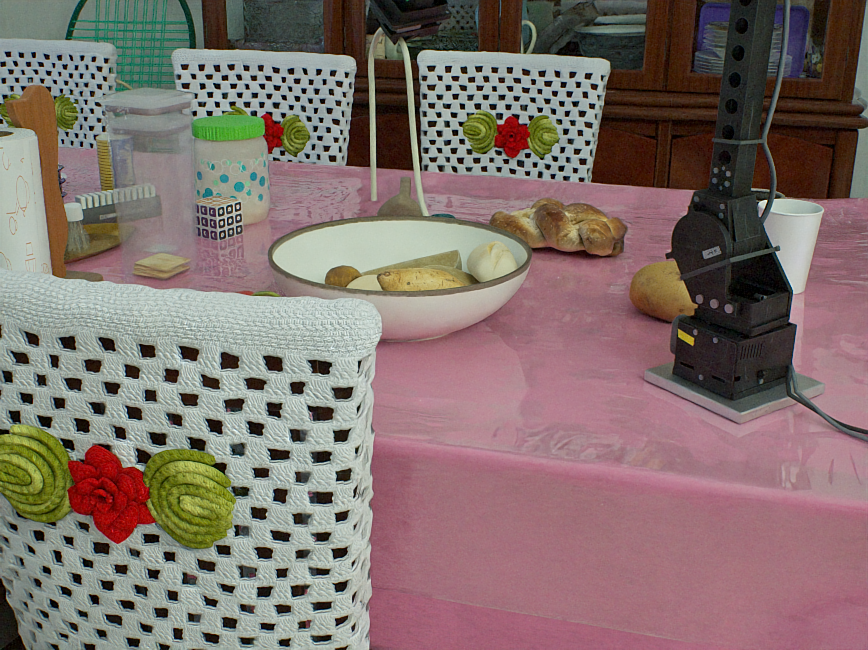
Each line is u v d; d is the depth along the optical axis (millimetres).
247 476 909
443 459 1029
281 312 855
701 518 983
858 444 1078
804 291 1524
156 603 988
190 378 881
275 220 1857
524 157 2485
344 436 903
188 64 2479
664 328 1383
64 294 895
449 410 1146
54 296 893
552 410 1150
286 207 1940
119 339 881
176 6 3667
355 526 967
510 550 1064
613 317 1420
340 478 925
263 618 971
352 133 3080
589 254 1684
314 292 1250
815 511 945
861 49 3140
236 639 985
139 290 887
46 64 2663
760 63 1093
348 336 847
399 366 1259
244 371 870
